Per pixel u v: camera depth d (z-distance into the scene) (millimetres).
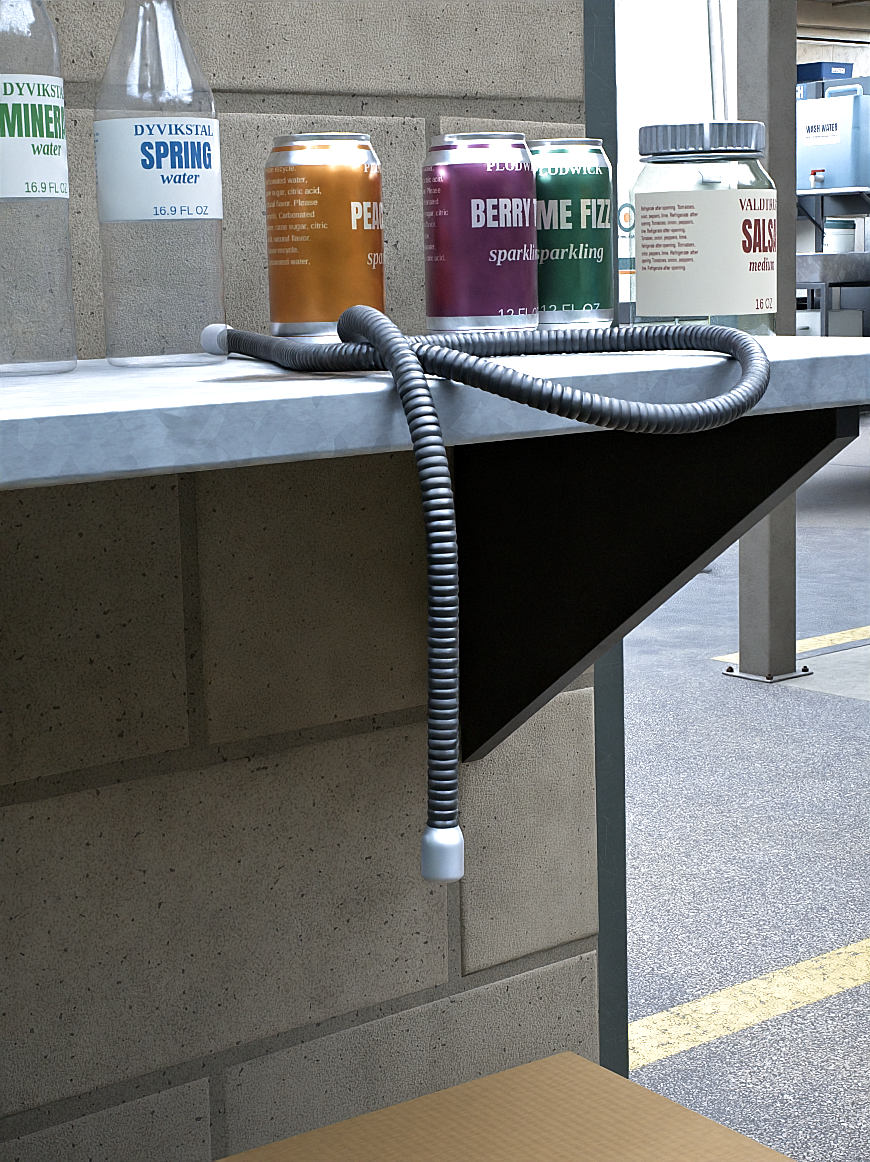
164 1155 1259
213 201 1034
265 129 1226
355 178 1108
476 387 866
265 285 1238
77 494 1171
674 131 1067
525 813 1422
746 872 2955
